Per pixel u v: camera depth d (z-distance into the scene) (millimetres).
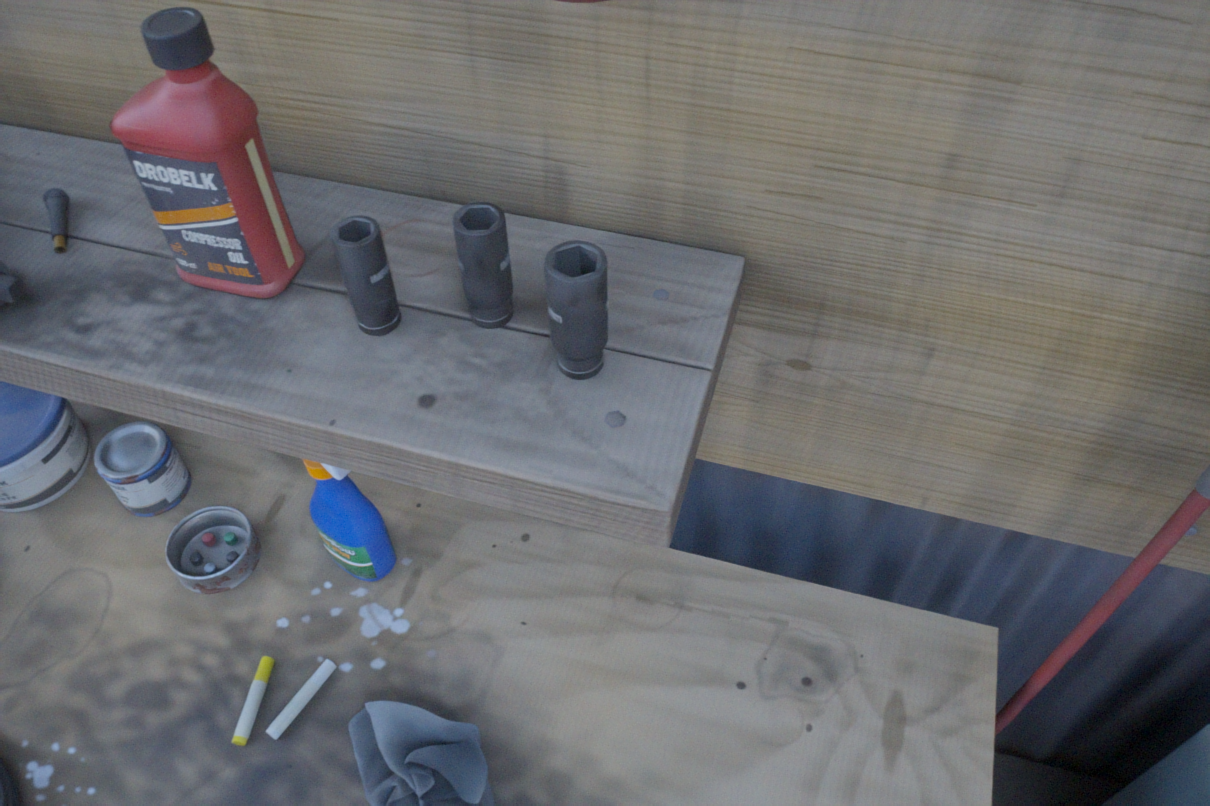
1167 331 613
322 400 580
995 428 728
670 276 649
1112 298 606
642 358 601
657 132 613
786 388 762
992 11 493
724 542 1189
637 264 657
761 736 863
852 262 647
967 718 871
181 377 593
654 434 561
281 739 862
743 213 642
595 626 936
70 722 872
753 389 775
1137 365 641
